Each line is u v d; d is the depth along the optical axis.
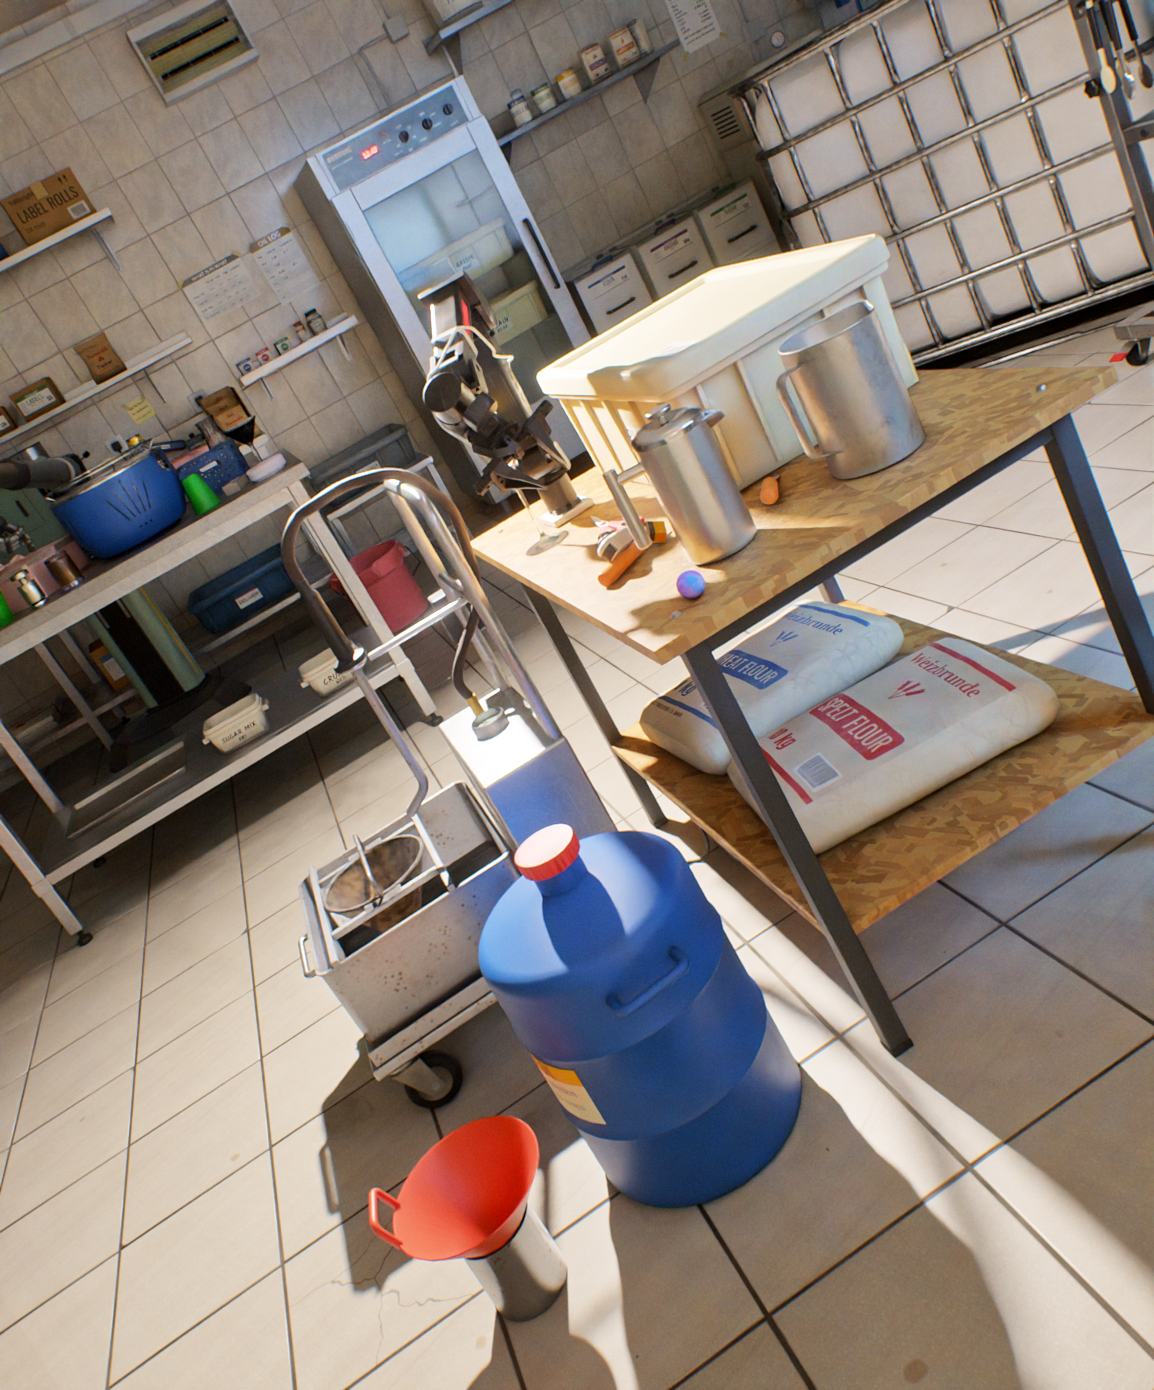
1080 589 2.544
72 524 3.360
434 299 1.961
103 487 3.298
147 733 4.250
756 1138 1.604
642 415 1.875
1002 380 1.655
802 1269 1.470
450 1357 1.610
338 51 5.493
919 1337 1.335
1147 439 3.027
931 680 1.865
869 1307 1.390
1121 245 3.765
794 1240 1.509
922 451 1.563
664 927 1.519
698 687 1.505
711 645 1.482
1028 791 1.685
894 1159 1.541
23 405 5.232
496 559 2.137
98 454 5.544
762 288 1.901
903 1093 1.622
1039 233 3.850
